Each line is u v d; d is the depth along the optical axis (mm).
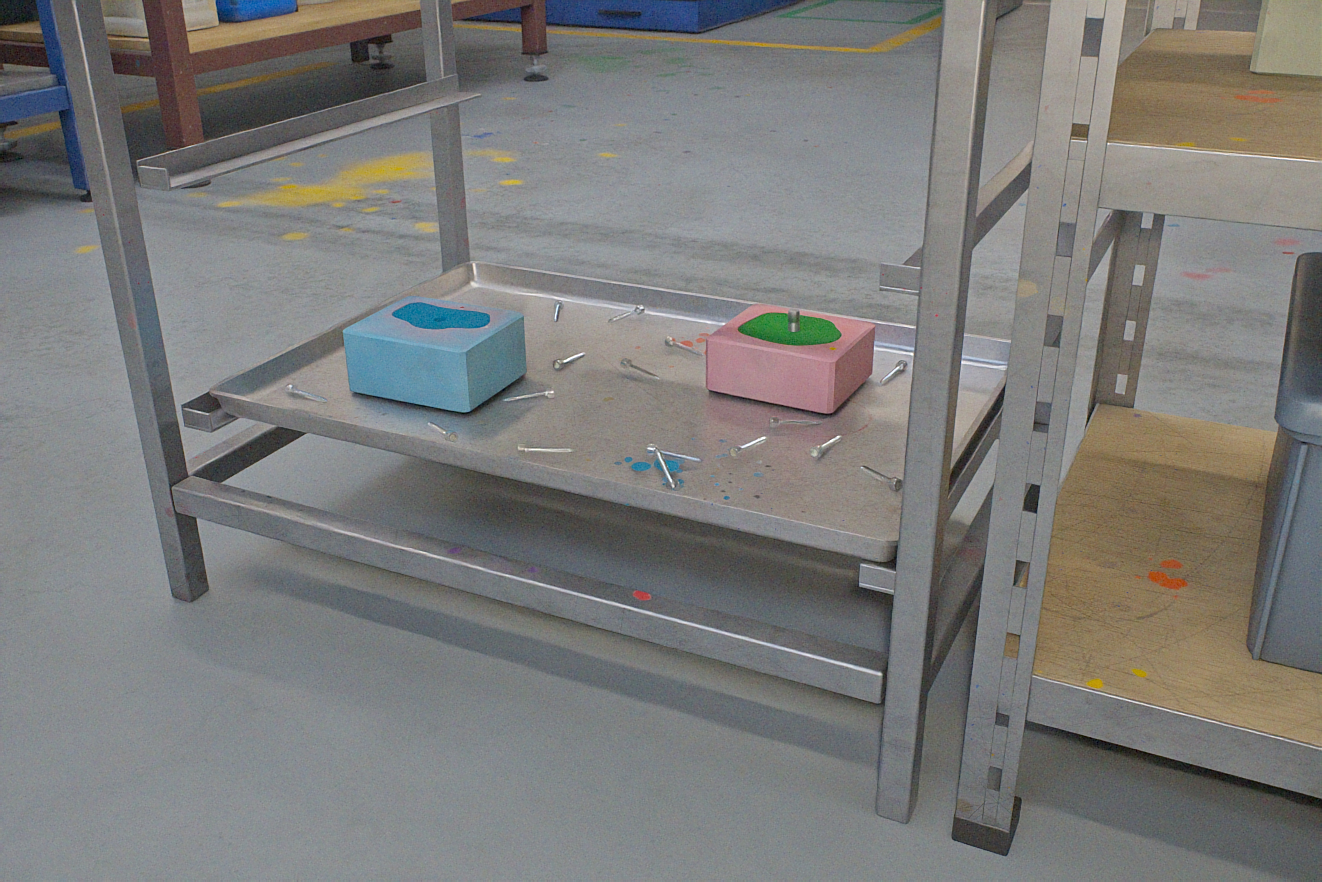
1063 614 827
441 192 1352
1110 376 1126
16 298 1852
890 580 815
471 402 1064
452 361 1046
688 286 1878
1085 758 912
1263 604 766
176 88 2354
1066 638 803
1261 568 786
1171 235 2097
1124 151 630
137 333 1001
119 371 1593
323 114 1142
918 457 741
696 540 1199
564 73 3588
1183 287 1856
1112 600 842
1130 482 995
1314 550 737
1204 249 2025
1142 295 1086
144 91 3380
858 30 4336
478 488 1299
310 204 2318
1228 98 730
